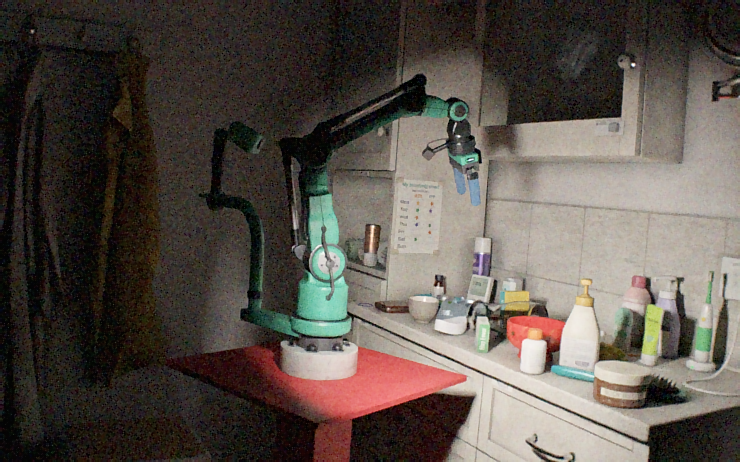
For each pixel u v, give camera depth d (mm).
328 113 2231
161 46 1951
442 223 1944
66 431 1704
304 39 2168
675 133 1400
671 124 1392
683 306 1394
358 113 1152
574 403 1053
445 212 1946
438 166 1923
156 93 1956
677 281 1411
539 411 1172
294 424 1185
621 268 1554
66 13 1812
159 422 1828
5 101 1655
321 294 1164
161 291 2009
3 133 1642
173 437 1730
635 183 1536
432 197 1920
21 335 1658
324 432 1171
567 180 1738
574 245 1695
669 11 1367
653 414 971
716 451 1035
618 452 1007
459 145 1264
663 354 1348
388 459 1637
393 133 1846
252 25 2080
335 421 967
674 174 1438
